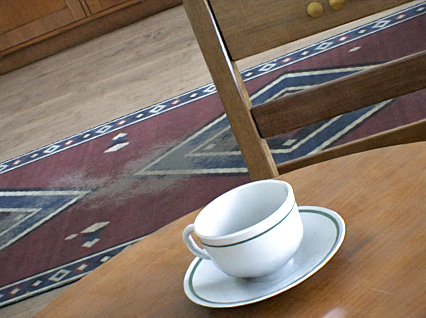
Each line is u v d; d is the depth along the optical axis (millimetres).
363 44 3697
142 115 3943
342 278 999
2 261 3317
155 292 1113
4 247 3403
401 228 1034
